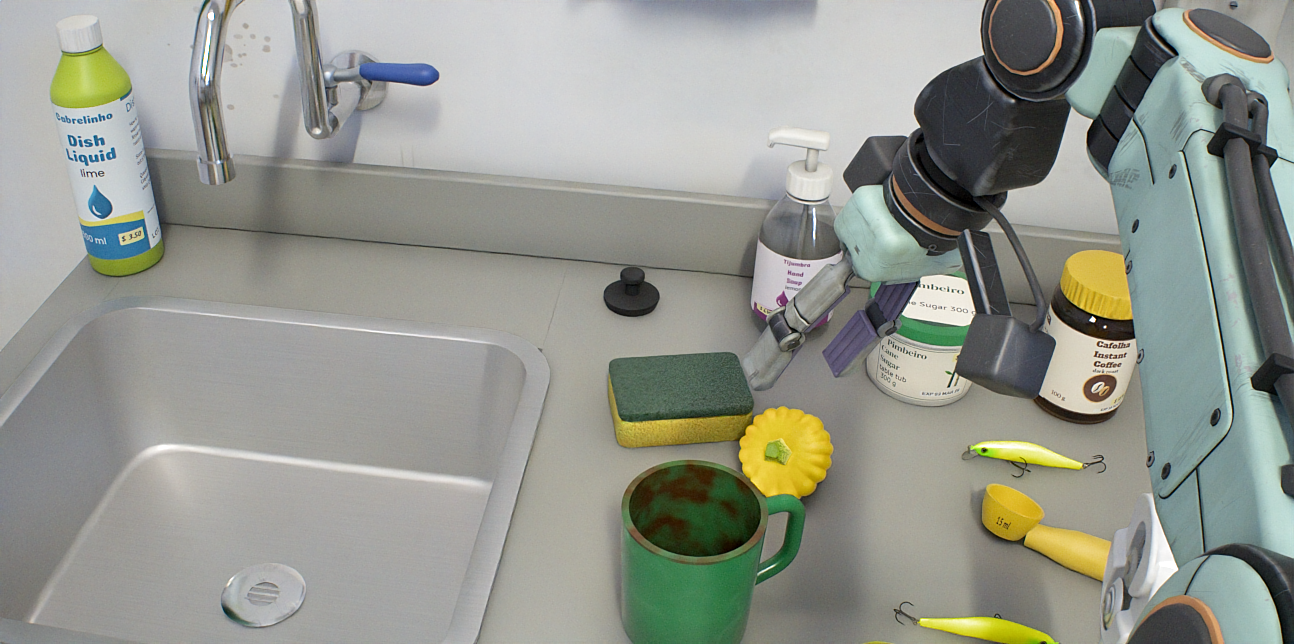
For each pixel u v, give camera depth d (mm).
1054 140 423
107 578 856
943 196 435
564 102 952
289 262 983
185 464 964
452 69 944
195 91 668
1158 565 472
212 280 956
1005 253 955
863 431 836
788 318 506
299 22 816
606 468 792
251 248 999
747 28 899
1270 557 209
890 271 464
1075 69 375
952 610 700
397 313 929
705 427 808
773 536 746
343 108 897
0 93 997
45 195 1057
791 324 504
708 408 799
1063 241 942
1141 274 318
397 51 940
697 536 691
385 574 878
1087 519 770
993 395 877
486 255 1006
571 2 901
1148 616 228
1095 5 365
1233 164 292
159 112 994
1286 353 245
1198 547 246
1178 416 273
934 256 468
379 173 974
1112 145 363
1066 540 725
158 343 929
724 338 922
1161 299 301
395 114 973
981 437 836
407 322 912
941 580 720
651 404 799
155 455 970
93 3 939
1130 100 355
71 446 876
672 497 673
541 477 782
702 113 945
